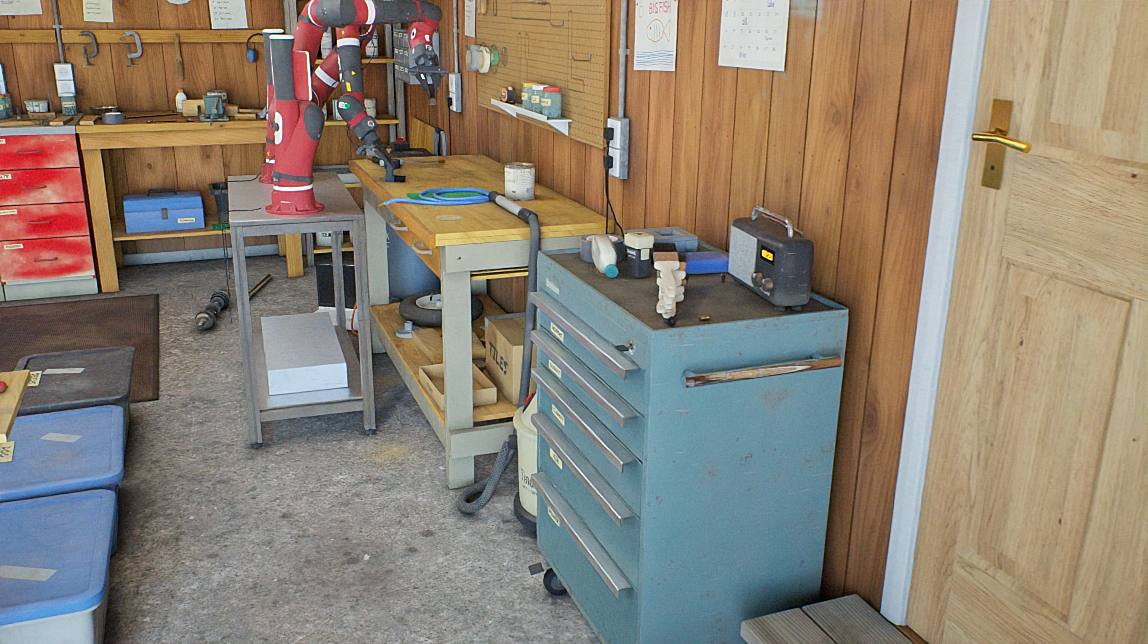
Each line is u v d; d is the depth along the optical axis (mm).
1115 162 1473
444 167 4222
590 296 2193
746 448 2076
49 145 5152
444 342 3192
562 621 2642
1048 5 1561
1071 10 1516
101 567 2356
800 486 2162
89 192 5323
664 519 2052
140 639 2545
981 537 1814
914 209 1884
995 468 1762
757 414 2060
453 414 3268
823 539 2235
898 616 2040
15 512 2616
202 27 5819
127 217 5543
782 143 2279
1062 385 1605
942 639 1937
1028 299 1653
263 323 4227
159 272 5915
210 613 2656
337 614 2659
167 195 5665
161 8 5712
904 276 1930
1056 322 1603
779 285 2042
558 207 3437
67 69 5595
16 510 2626
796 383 2073
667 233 2522
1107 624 1565
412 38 3817
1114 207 1476
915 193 1877
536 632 2595
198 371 4365
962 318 1796
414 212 3325
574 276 2280
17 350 4575
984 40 1681
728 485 2088
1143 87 1416
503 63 4085
